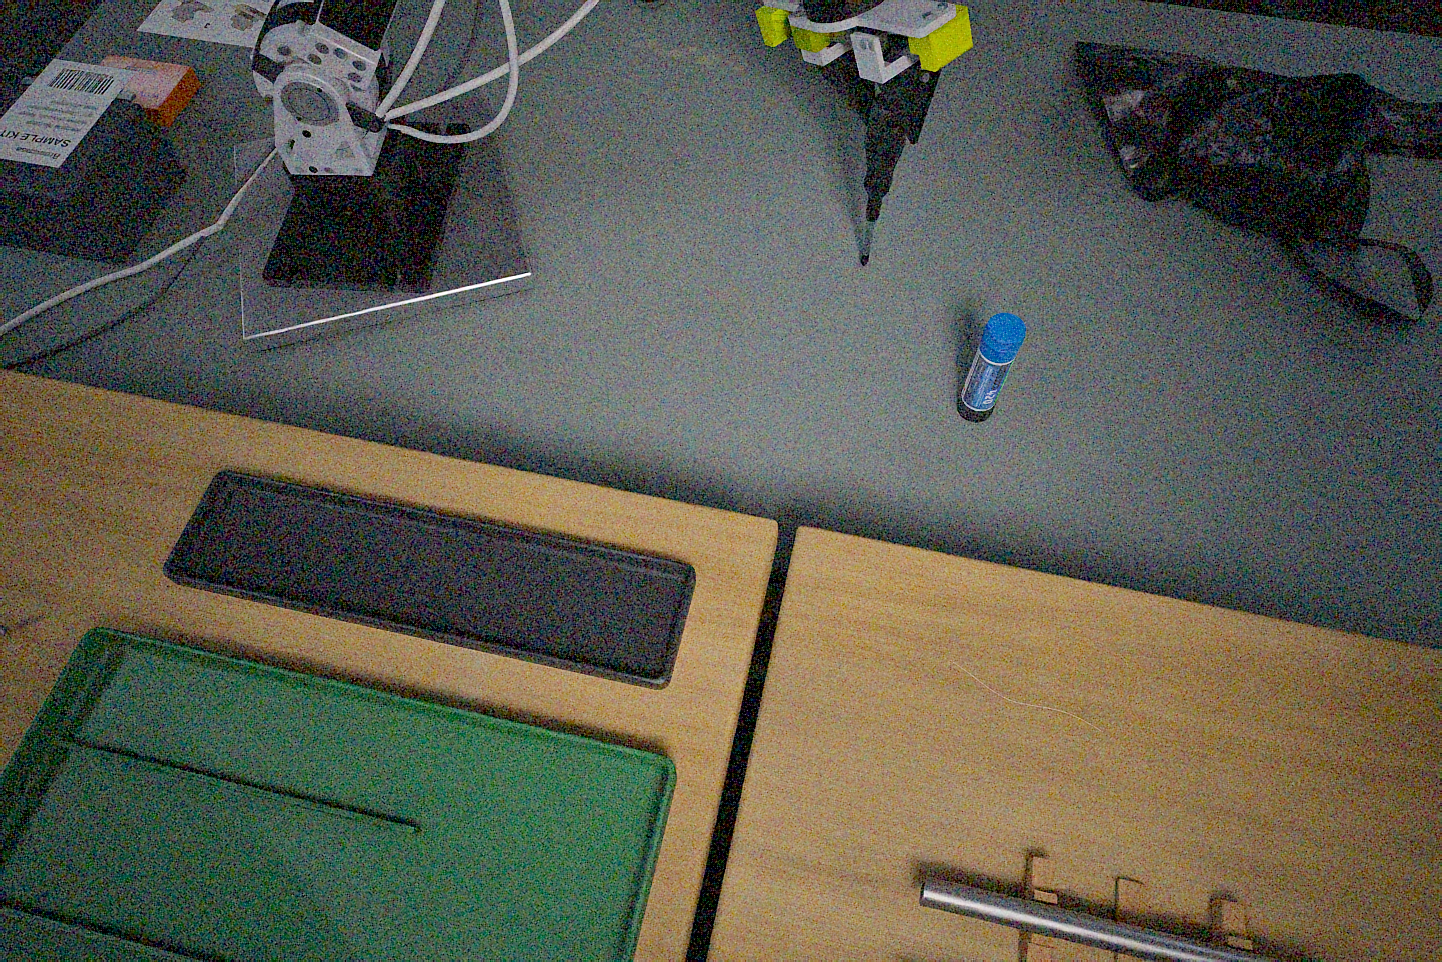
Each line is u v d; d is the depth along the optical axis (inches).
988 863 16.22
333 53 23.04
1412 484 25.15
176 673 17.94
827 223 30.06
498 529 18.92
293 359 27.62
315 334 27.63
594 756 17.04
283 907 15.89
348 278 27.58
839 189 30.80
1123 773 16.94
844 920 15.81
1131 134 30.01
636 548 19.26
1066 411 26.42
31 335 28.16
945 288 28.68
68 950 15.61
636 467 25.67
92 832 16.52
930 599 18.64
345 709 17.56
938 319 28.09
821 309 28.33
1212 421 26.20
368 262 27.88
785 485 25.34
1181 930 15.68
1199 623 18.33
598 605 18.53
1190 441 25.89
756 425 26.30
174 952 15.34
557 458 25.84
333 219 27.99
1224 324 27.88
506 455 25.91
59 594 18.90
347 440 20.63
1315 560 24.09
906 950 15.58
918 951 15.57
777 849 16.37
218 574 18.95
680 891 16.06
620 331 28.00
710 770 17.05
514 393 26.93
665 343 27.76
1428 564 24.00
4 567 19.21
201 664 17.97
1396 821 16.49
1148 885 16.02
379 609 18.54
